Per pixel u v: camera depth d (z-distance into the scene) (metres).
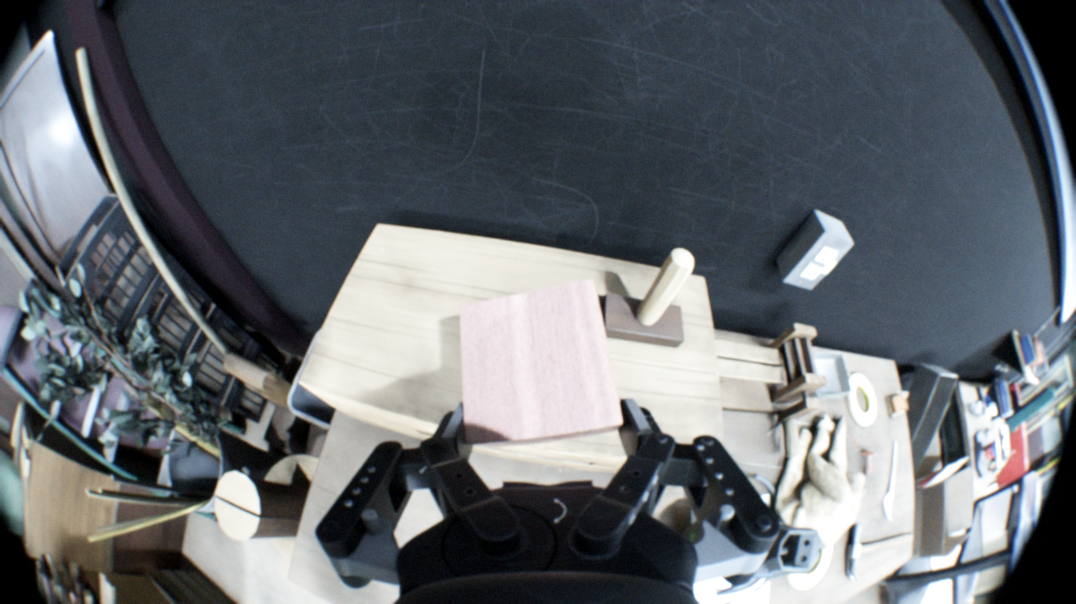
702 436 0.111
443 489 0.093
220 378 0.966
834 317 0.492
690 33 0.229
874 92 0.175
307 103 0.360
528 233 0.508
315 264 0.712
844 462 0.370
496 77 0.316
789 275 0.388
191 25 0.215
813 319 0.515
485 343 0.158
